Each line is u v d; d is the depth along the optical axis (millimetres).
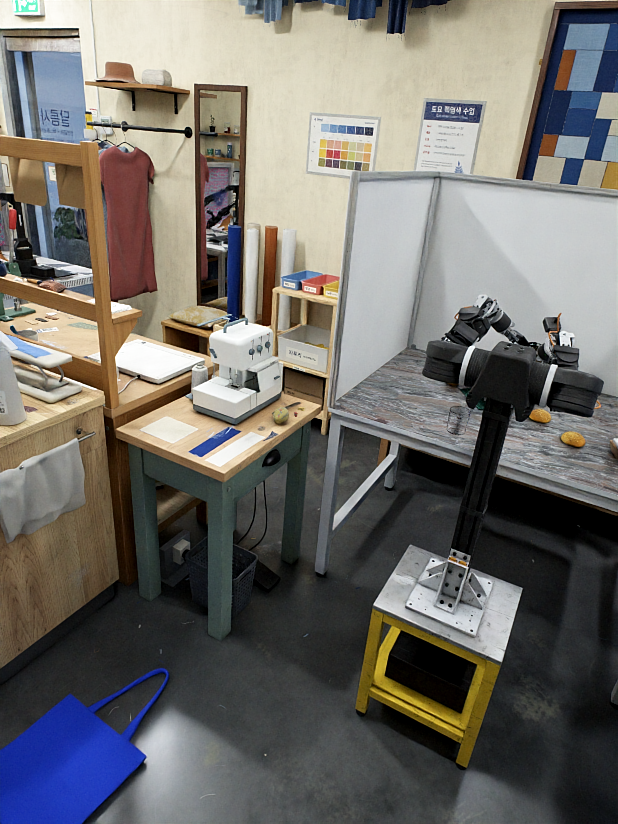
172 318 3844
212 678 1864
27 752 1583
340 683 1887
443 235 2409
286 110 3292
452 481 3102
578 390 1236
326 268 3527
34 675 1821
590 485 1652
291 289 3289
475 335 1610
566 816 1562
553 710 1860
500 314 1691
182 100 3614
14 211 2446
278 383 2086
